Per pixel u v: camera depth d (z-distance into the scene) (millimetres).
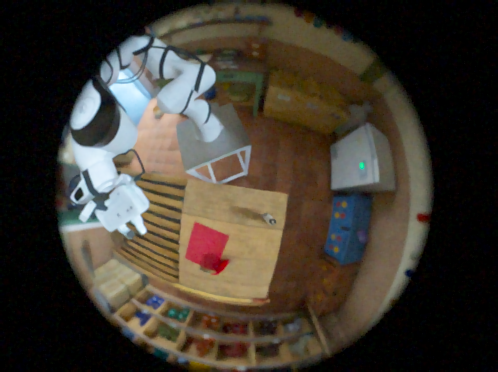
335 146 1356
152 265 587
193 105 345
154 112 1538
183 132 626
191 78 252
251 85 1427
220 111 642
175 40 566
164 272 573
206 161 607
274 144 1516
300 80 965
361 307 549
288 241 1385
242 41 695
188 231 599
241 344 653
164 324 703
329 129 1349
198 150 613
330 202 1440
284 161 1492
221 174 1467
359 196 979
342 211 1142
